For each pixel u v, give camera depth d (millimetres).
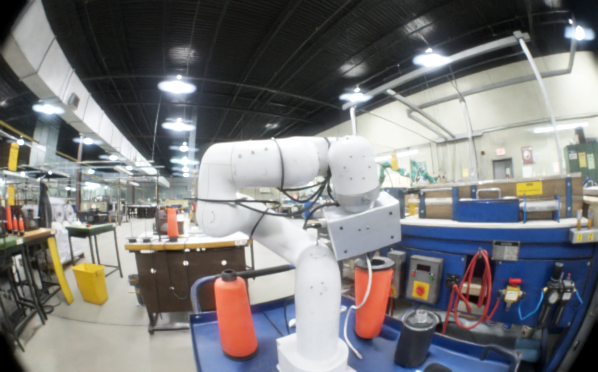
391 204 318
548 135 2590
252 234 416
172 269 1202
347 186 305
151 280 1113
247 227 404
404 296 761
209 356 346
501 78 3861
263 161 298
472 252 523
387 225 328
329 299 283
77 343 497
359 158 286
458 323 473
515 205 403
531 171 3345
